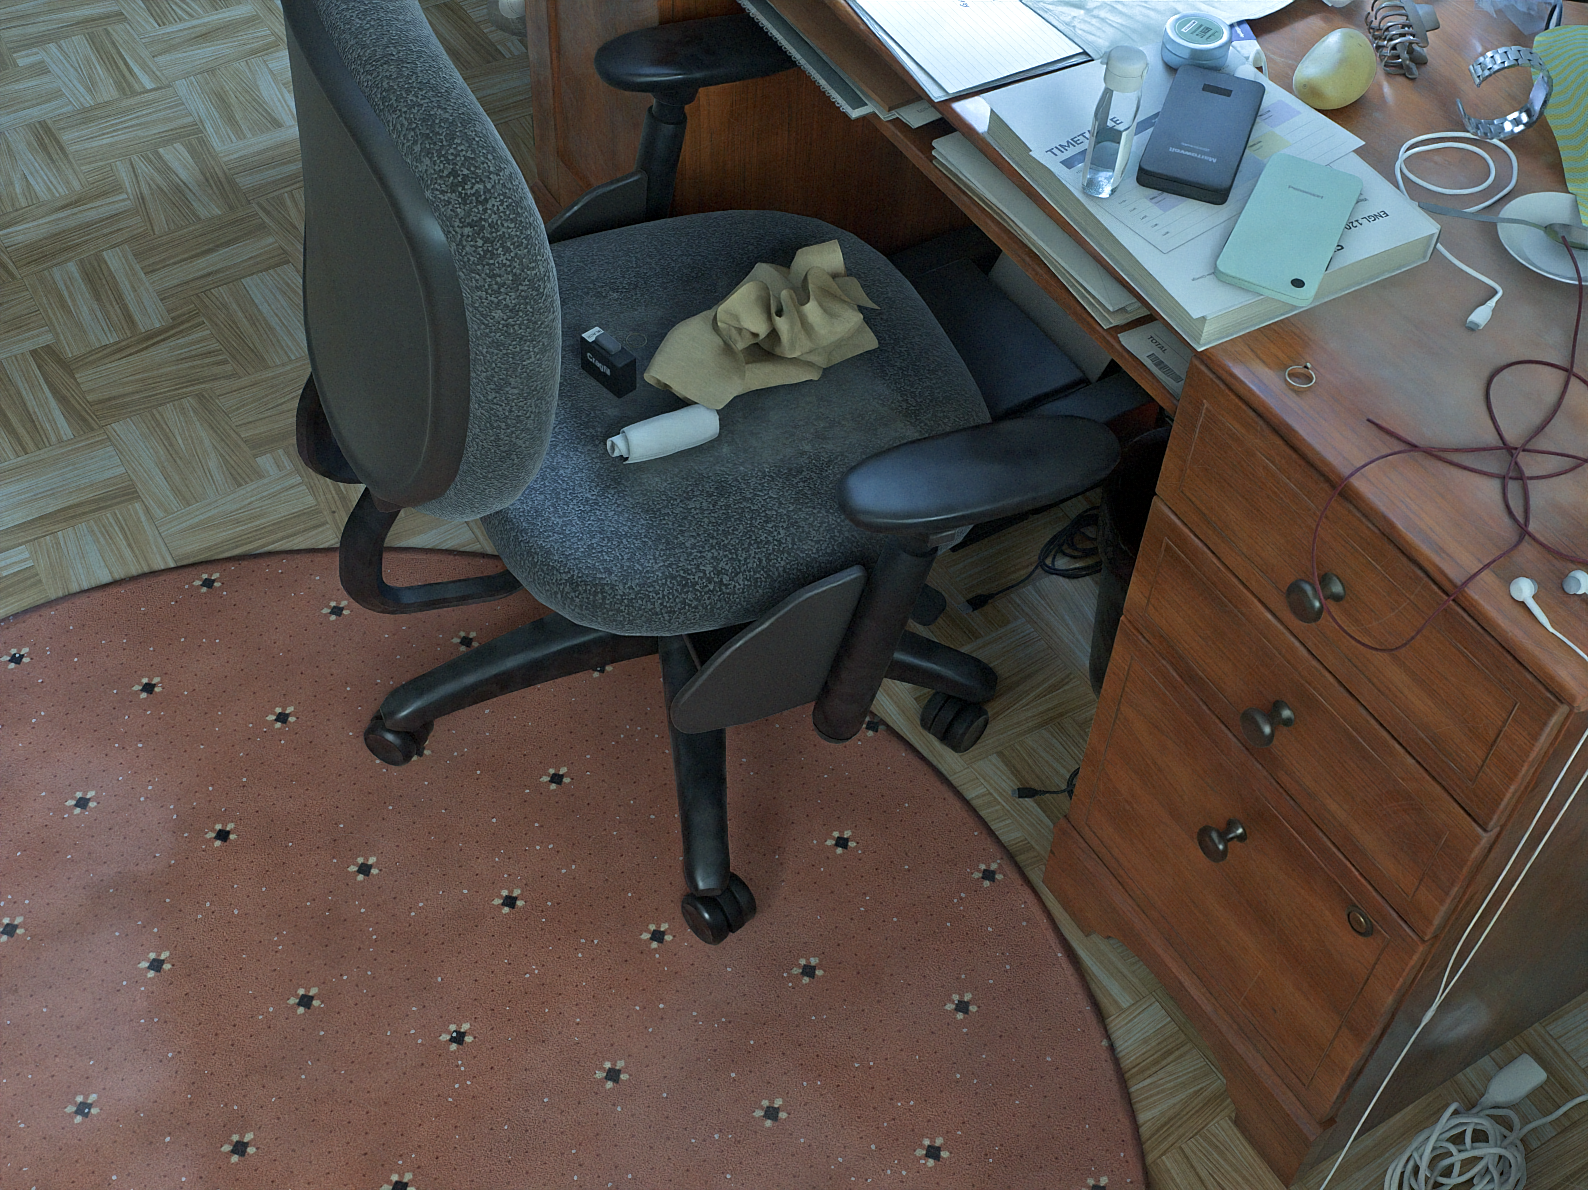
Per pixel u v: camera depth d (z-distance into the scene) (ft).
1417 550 4.054
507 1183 5.586
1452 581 3.998
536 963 6.048
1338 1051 5.163
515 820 6.384
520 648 6.323
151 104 8.808
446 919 6.135
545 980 6.011
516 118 8.851
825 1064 5.867
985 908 6.241
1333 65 4.924
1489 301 4.533
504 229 4.164
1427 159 4.906
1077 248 5.052
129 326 7.860
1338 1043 5.148
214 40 9.144
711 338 5.677
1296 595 4.350
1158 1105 5.847
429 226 4.181
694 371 5.588
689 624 5.328
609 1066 5.834
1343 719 4.567
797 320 5.619
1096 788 5.779
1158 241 4.485
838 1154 5.684
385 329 4.605
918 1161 5.680
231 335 7.850
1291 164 4.645
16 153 8.543
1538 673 3.879
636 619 5.296
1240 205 4.583
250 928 6.086
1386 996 4.862
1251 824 5.101
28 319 7.862
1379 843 4.634
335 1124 5.680
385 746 6.423
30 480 7.296
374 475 5.018
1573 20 5.340
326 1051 5.828
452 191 4.128
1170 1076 5.910
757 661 5.331
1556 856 4.722
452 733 6.601
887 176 7.492
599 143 7.294
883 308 6.008
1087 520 7.317
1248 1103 5.688
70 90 8.851
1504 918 4.873
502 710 6.671
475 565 7.088
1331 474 4.202
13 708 6.593
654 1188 5.595
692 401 5.640
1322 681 4.581
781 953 6.105
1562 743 4.072
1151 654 5.208
